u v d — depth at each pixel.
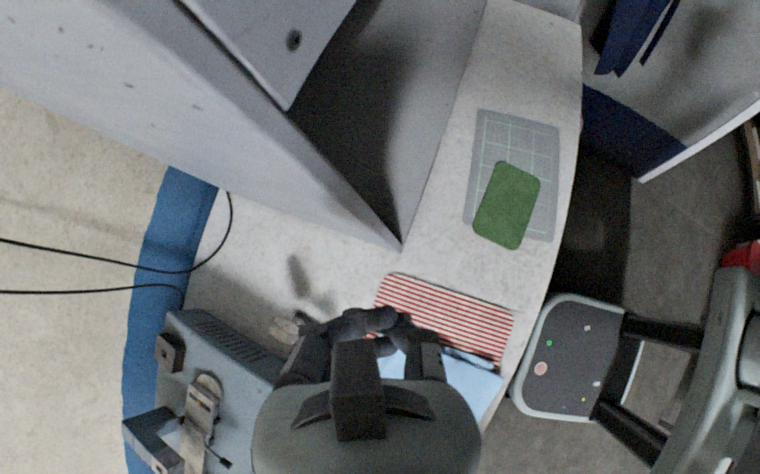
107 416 0.416
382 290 0.514
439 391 0.101
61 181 0.264
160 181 0.485
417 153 0.507
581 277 1.106
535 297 0.463
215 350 0.436
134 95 0.075
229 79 0.067
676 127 0.611
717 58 0.245
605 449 0.938
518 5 0.528
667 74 0.460
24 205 0.201
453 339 0.480
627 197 1.083
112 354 0.440
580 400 0.816
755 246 0.574
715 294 0.245
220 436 0.418
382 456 0.067
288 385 0.105
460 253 0.499
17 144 0.159
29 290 0.229
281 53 0.080
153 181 0.467
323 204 0.218
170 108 0.083
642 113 0.692
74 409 0.318
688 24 0.251
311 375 0.123
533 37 0.512
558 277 1.131
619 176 1.102
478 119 0.516
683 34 0.293
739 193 0.824
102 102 0.095
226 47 0.061
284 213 0.574
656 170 0.903
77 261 0.332
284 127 0.101
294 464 0.069
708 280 0.888
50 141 0.219
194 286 0.604
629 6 0.302
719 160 0.897
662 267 0.997
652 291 1.000
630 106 0.707
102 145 0.324
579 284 1.105
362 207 0.222
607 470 0.904
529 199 0.479
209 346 0.439
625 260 1.059
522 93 0.505
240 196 0.602
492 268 0.485
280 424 0.085
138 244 0.475
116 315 0.446
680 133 0.617
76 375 0.336
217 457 0.351
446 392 0.101
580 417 0.805
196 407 0.401
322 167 0.141
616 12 0.344
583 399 0.813
